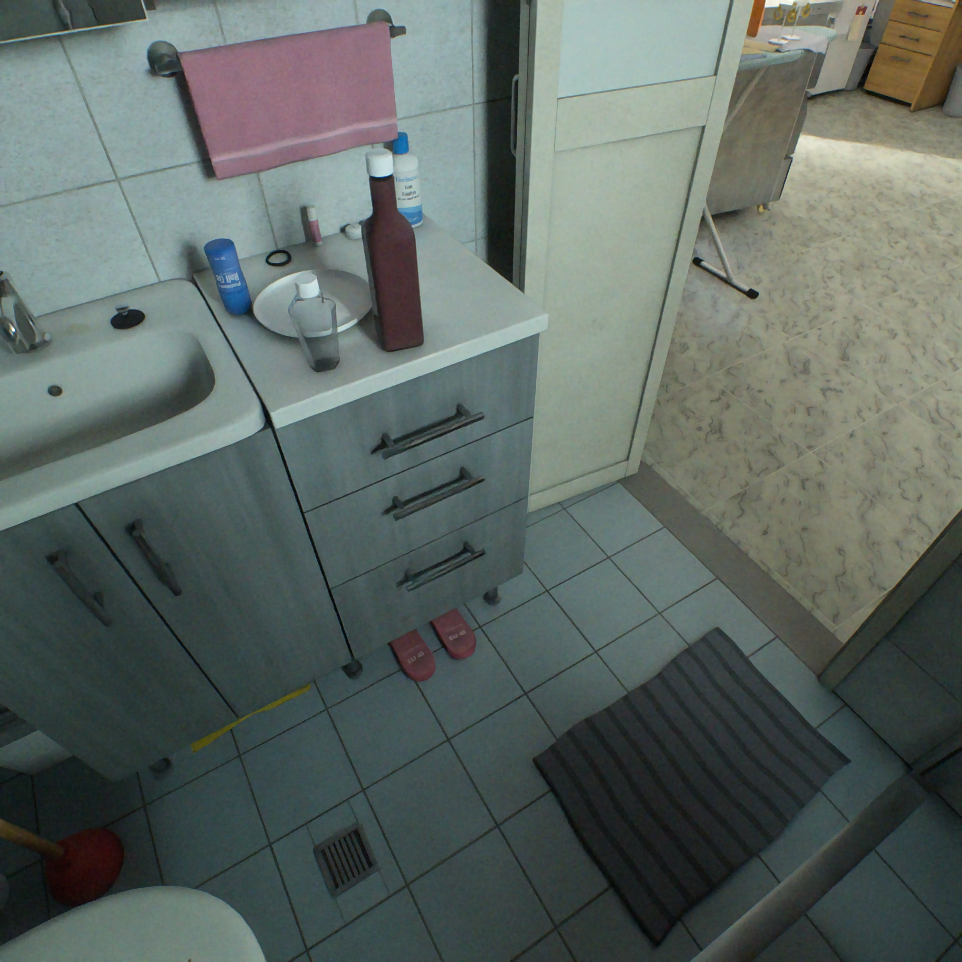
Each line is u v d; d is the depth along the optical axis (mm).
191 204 953
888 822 1203
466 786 1267
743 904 1120
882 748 1305
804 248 2791
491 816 1230
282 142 909
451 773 1285
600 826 1205
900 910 1107
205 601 949
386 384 843
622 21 939
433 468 1030
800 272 2646
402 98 1016
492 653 1467
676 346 2286
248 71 827
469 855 1182
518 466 1154
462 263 1023
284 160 926
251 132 875
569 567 1630
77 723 973
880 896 1123
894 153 3582
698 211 1251
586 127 1025
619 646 1476
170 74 830
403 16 937
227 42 845
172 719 1097
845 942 1077
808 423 1997
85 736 1003
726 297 2513
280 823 1222
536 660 1454
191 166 920
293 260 1037
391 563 1141
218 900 764
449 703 1386
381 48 895
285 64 844
